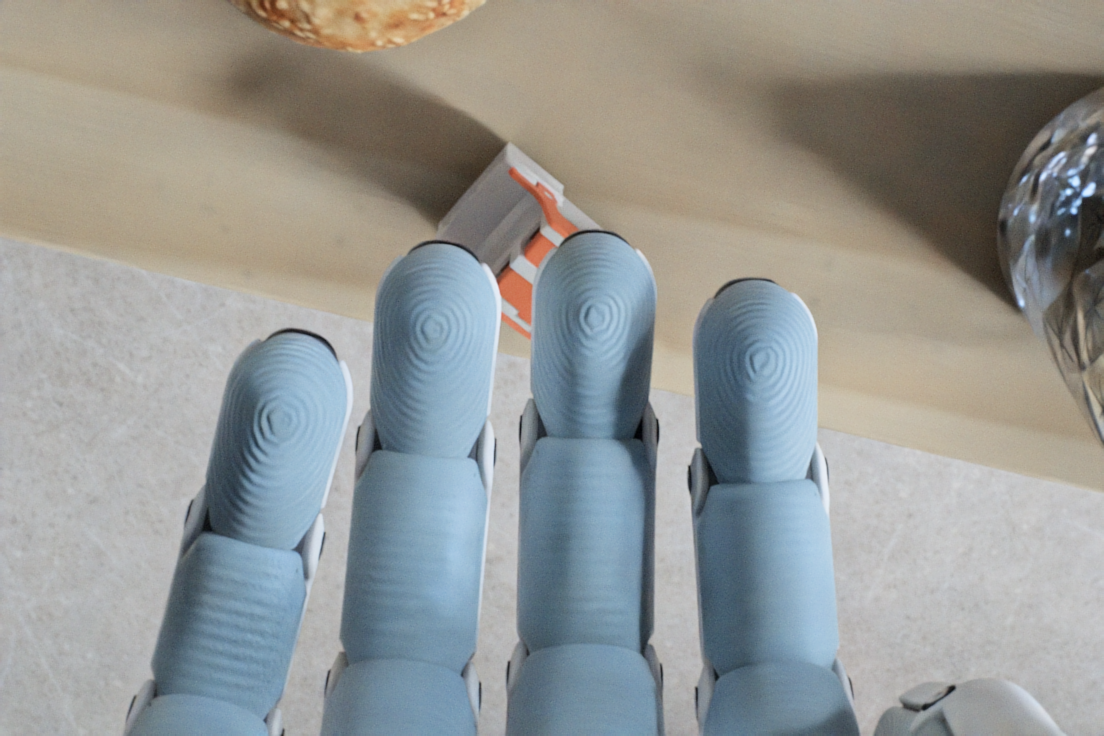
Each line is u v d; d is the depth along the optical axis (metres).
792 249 0.301
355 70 0.282
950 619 1.413
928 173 0.293
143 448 1.310
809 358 0.137
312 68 0.281
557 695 0.134
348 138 0.289
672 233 0.299
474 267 0.132
